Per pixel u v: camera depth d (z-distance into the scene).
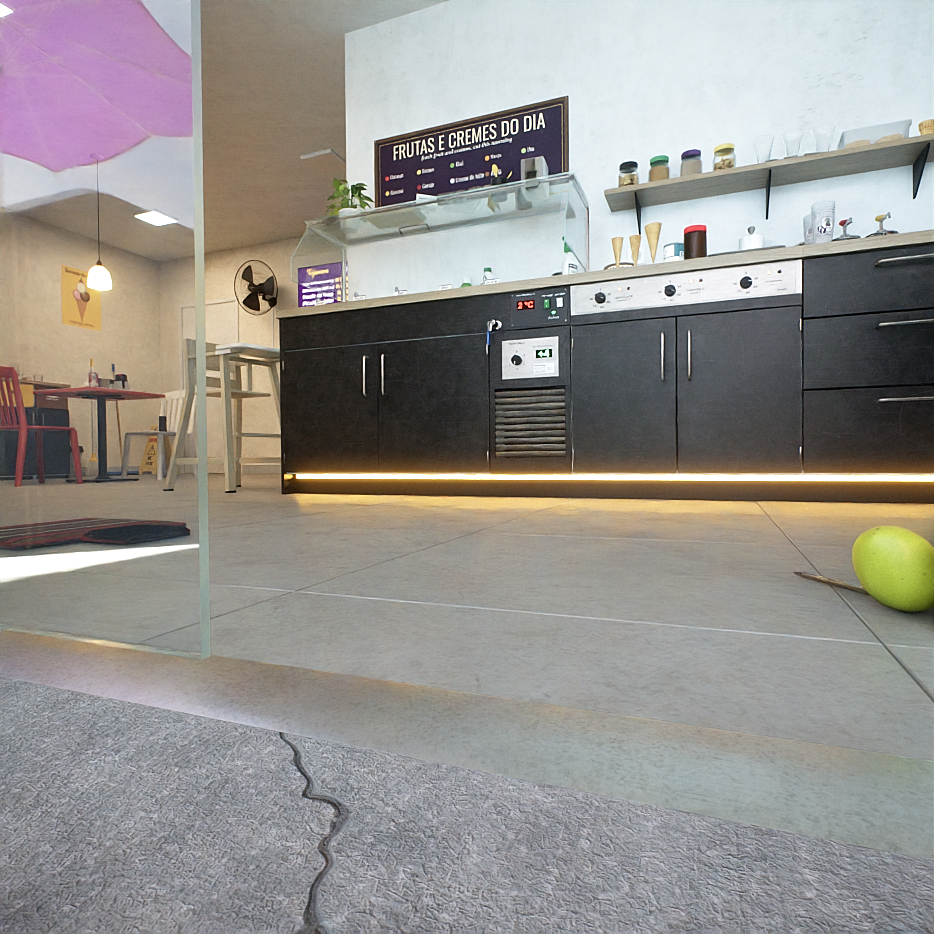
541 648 0.562
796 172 2.658
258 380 7.236
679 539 1.274
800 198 2.761
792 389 2.168
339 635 0.609
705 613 0.679
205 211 6.239
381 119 3.563
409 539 1.316
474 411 2.625
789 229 2.780
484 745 0.366
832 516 1.707
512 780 0.333
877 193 2.650
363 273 3.625
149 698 0.448
